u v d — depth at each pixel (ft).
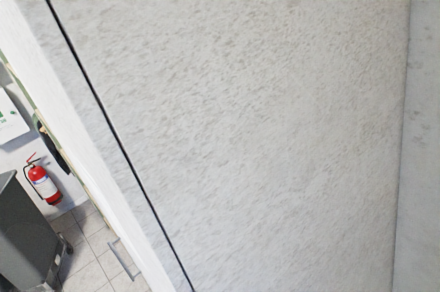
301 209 1.487
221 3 0.902
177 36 0.850
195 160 1.014
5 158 8.878
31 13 0.648
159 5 0.796
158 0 0.791
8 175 7.230
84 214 9.938
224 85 0.996
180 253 1.096
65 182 10.085
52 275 7.403
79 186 10.399
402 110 1.834
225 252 1.242
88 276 7.738
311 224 1.586
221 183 1.116
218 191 1.119
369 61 1.465
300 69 1.191
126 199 0.912
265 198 1.295
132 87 0.817
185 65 0.891
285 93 1.180
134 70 0.807
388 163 1.936
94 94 0.801
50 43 0.684
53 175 9.798
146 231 0.988
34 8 0.649
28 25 0.653
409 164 2.015
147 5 0.778
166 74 0.864
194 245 1.126
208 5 0.879
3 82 8.334
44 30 0.670
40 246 7.281
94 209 10.018
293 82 1.188
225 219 1.185
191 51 0.889
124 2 0.744
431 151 1.853
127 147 0.858
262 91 1.104
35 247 7.093
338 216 1.740
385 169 1.935
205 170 1.052
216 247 1.201
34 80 1.282
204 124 0.993
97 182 1.455
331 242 1.782
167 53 0.848
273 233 1.405
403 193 2.169
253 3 0.970
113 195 1.128
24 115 8.848
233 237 1.245
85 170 1.703
